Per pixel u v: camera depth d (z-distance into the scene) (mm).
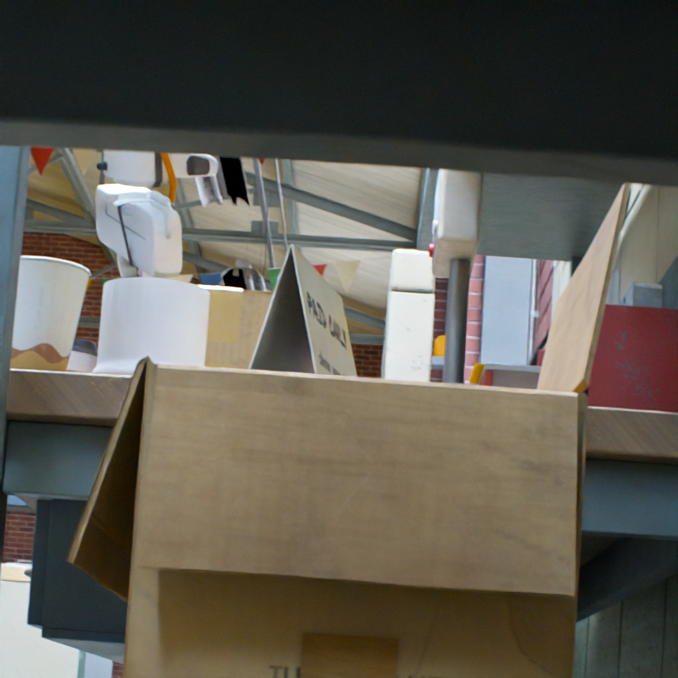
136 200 2276
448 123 605
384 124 605
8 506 24268
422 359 3424
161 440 969
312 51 609
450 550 947
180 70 610
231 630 973
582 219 2982
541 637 968
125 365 1749
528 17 607
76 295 1722
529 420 972
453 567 944
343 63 608
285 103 608
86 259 24610
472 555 946
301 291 1647
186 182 19878
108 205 2326
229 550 948
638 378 1787
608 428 1603
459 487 959
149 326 1753
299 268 1661
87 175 21102
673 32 605
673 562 1839
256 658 971
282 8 611
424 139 604
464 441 968
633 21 606
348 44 609
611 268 994
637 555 2070
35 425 1663
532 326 4612
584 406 981
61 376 1628
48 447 1661
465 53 607
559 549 946
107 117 610
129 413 1001
